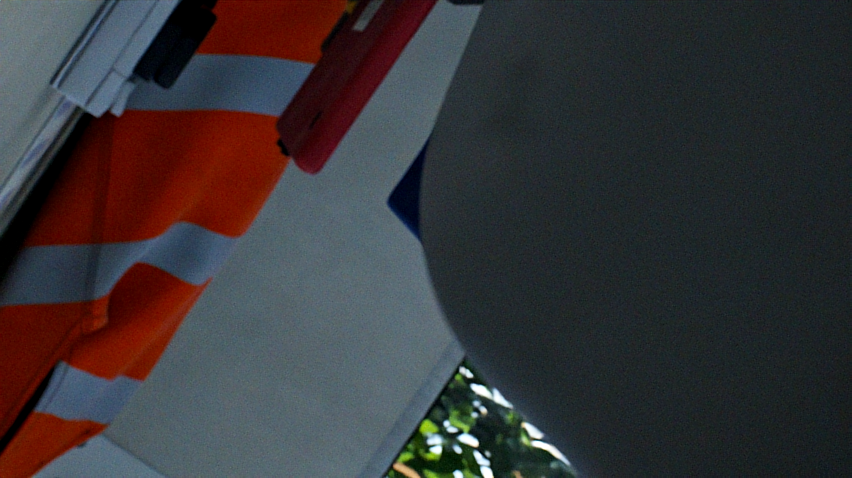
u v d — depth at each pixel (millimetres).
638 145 72
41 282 1789
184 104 1771
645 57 76
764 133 64
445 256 82
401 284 2401
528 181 79
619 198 70
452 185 88
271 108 1774
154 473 2387
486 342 74
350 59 864
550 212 75
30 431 1801
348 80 813
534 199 77
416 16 811
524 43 93
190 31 1115
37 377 1775
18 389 1785
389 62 811
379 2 914
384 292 2400
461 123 94
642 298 65
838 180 59
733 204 63
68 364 1780
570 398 65
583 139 76
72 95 1089
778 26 68
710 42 72
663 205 67
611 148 74
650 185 69
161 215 1755
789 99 64
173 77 1115
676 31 75
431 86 2388
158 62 1111
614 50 79
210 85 1767
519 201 78
